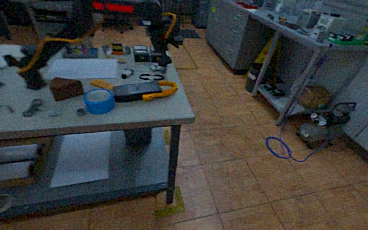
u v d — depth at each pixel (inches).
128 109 28.63
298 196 55.83
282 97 85.78
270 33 101.51
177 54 128.84
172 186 44.15
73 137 52.01
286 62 104.16
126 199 49.37
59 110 25.91
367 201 57.21
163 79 36.90
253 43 102.92
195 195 52.39
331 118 67.11
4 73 32.22
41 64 27.53
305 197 55.84
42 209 37.61
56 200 39.01
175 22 27.43
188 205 50.02
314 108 81.42
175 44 30.61
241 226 47.47
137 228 44.45
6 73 32.29
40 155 45.57
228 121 79.21
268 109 89.65
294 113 77.28
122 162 47.83
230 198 52.89
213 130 73.83
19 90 29.14
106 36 139.78
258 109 88.68
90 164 46.16
